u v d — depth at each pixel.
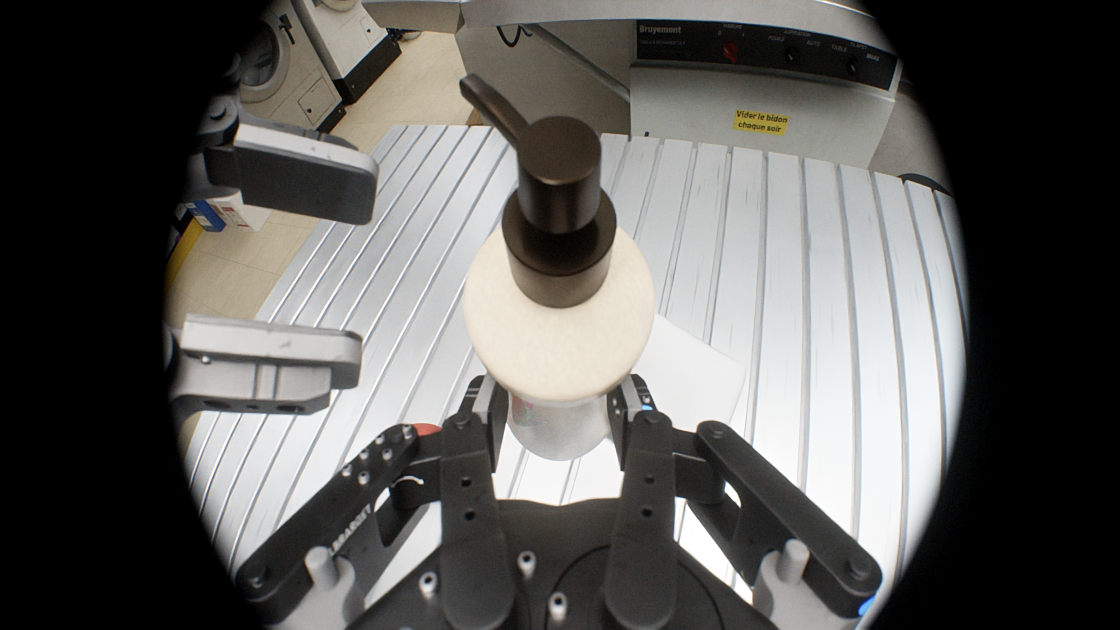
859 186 0.500
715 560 0.322
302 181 0.090
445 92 2.419
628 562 0.059
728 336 0.426
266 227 2.076
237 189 0.091
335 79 2.517
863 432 0.347
